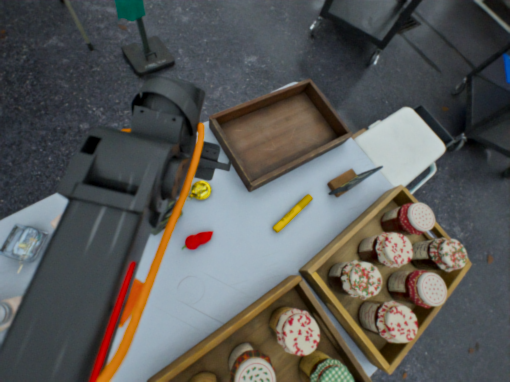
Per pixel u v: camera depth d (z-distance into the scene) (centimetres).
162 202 20.1
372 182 70.8
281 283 54.8
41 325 13.2
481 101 179.8
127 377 45.3
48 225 51.8
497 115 149.4
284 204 63.5
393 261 51.4
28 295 13.7
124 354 13.3
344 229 63.6
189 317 50.8
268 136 68.9
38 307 13.5
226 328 47.1
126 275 16.8
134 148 17.8
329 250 55.1
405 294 54.0
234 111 65.2
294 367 50.4
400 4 204.8
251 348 45.5
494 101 183.0
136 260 18.0
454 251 54.7
